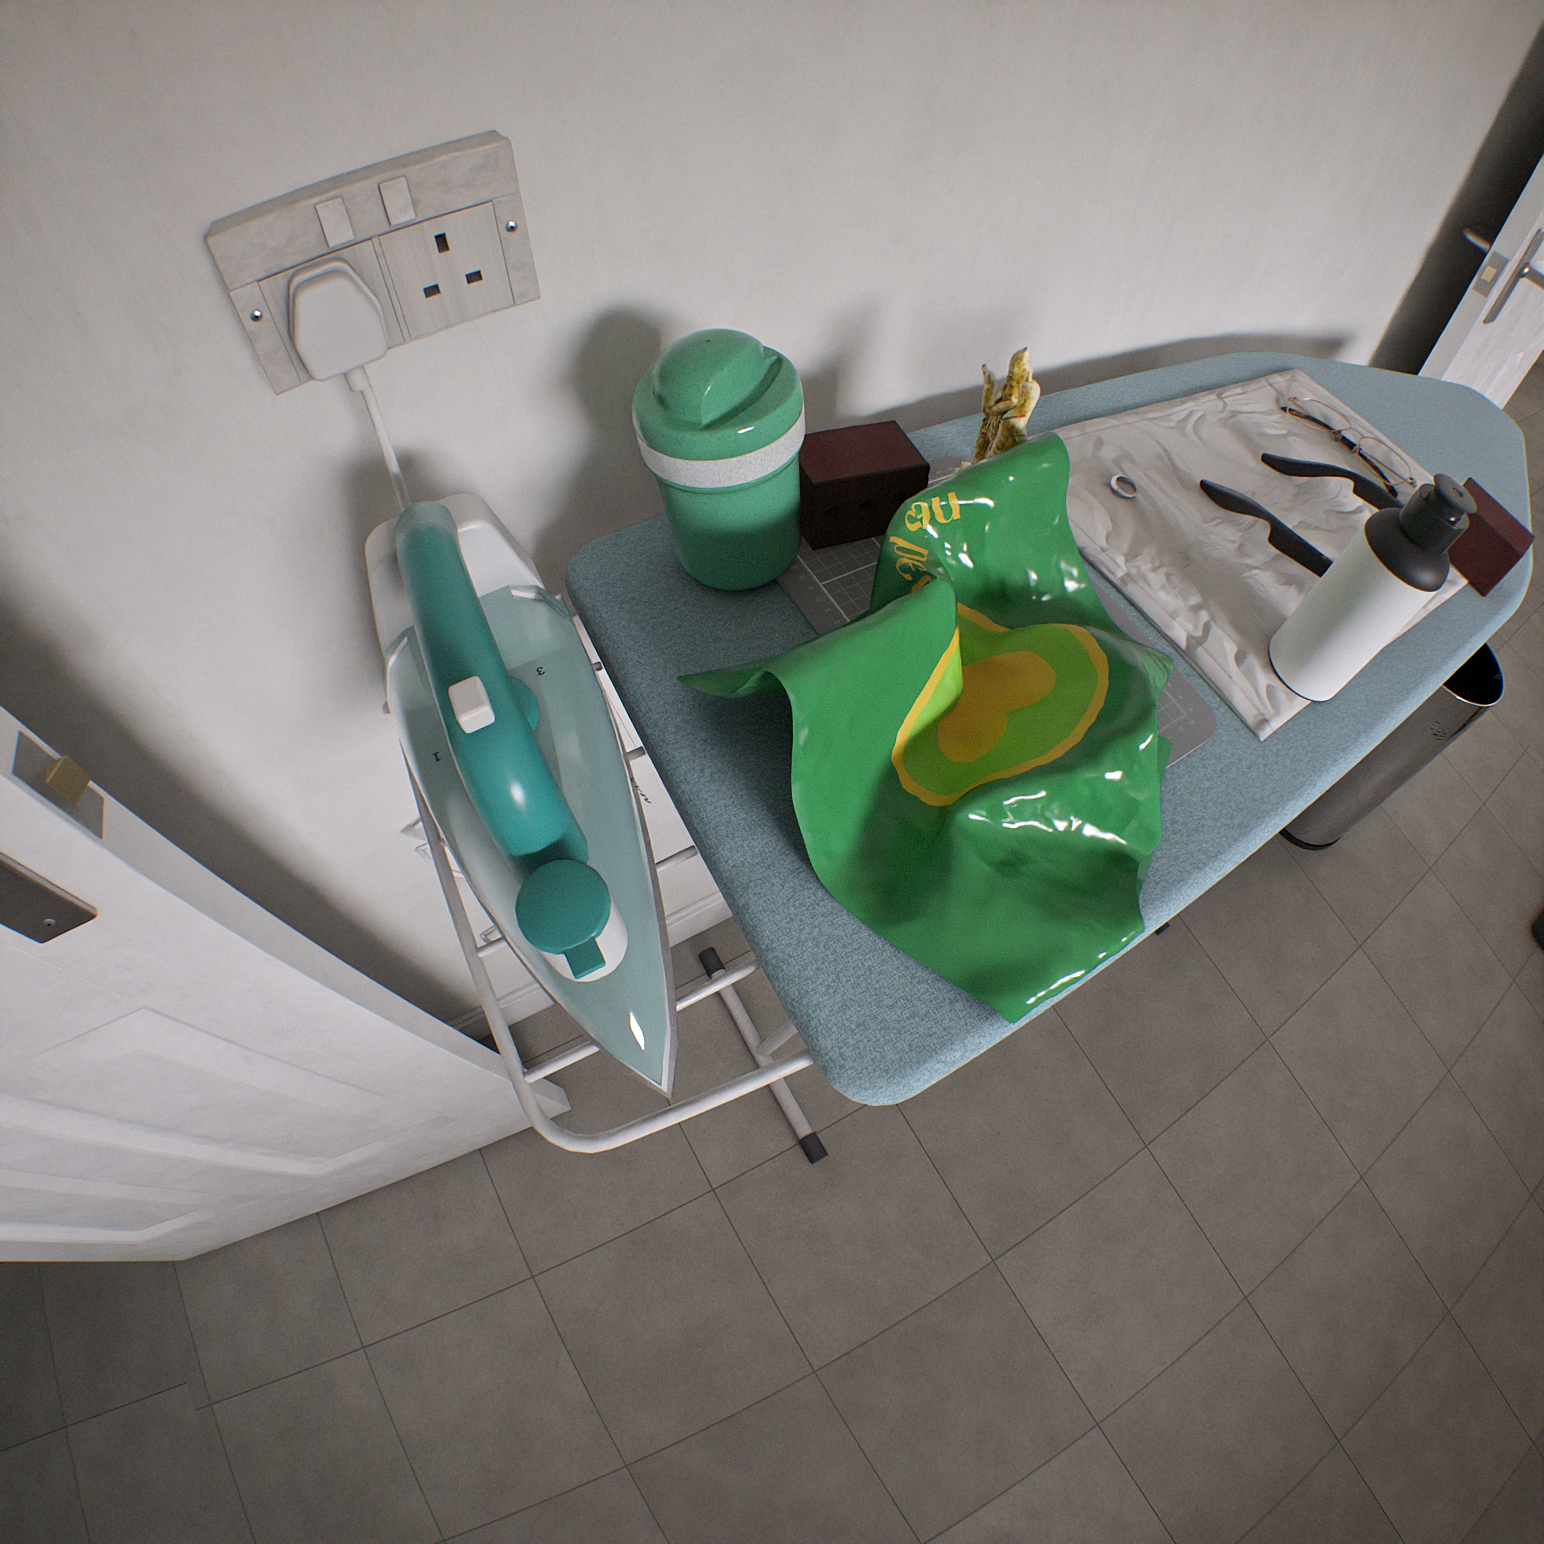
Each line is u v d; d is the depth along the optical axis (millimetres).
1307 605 394
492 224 306
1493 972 1184
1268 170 544
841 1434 837
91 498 308
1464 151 634
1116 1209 1005
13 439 261
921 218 454
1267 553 488
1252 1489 757
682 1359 890
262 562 403
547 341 403
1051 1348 898
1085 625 395
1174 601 455
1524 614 1749
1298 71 460
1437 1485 718
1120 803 343
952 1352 900
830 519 454
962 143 418
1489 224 796
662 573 458
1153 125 460
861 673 321
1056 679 387
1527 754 1474
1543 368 2837
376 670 519
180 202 240
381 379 365
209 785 499
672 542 473
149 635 386
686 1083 1109
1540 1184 957
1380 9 428
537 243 354
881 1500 785
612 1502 771
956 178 439
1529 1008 1139
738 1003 1155
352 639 486
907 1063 312
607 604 444
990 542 402
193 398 309
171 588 375
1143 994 1190
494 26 255
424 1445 789
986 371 416
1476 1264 899
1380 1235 947
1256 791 386
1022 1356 894
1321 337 820
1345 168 581
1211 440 560
